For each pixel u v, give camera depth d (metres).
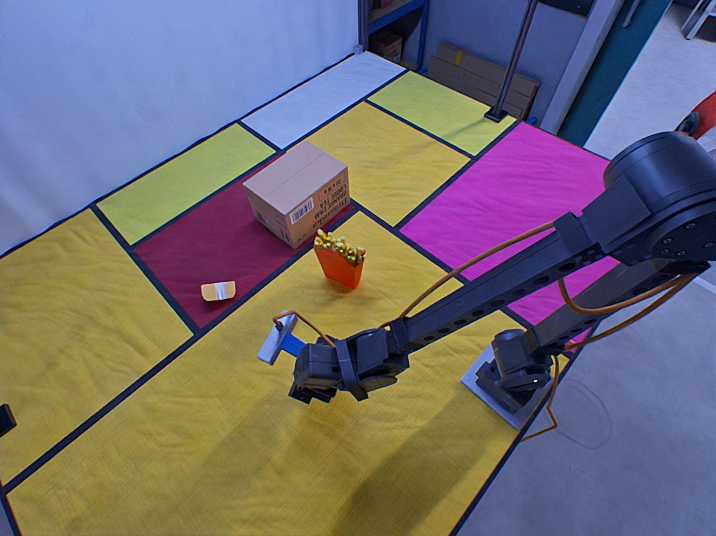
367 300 0.878
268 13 1.151
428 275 0.909
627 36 1.545
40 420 0.759
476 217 1.003
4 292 0.936
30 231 1.020
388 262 0.935
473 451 0.693
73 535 0.649
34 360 0.832
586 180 1.060
